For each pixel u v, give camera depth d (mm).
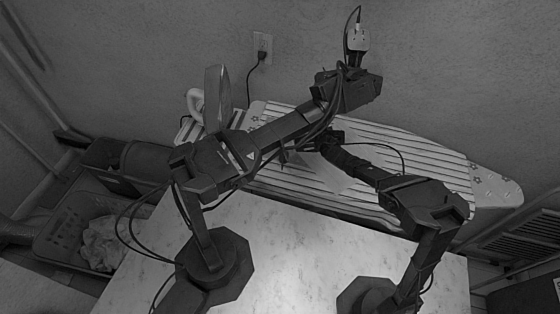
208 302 705
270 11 886
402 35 846
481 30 782
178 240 802
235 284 733
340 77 483
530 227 1232
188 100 954
